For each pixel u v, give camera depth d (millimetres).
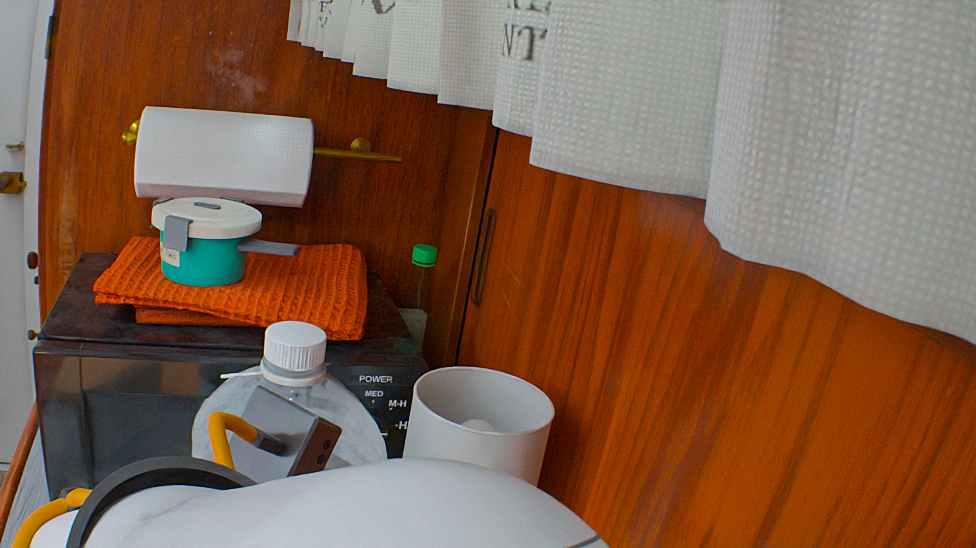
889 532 349
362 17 357
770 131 105
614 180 154
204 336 780
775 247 111
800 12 97
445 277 1088
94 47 872
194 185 873
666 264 576
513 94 212
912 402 345
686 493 531
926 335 335
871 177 96
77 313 763
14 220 1857
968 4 78
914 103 87
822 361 413
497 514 96
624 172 153
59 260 961
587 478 705
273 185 907
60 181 922
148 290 759
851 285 102
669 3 140
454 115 1079
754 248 112
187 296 768
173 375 733
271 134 899
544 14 199
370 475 100
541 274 829
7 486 784
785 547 426
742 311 487
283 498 102
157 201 799
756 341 472
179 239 750
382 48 358
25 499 782
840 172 102
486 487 101
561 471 757
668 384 565
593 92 151
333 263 938
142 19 882
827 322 411
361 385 808
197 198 837
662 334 577
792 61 100
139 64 904
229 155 877
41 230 970
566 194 781
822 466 405
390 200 1097
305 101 1002
